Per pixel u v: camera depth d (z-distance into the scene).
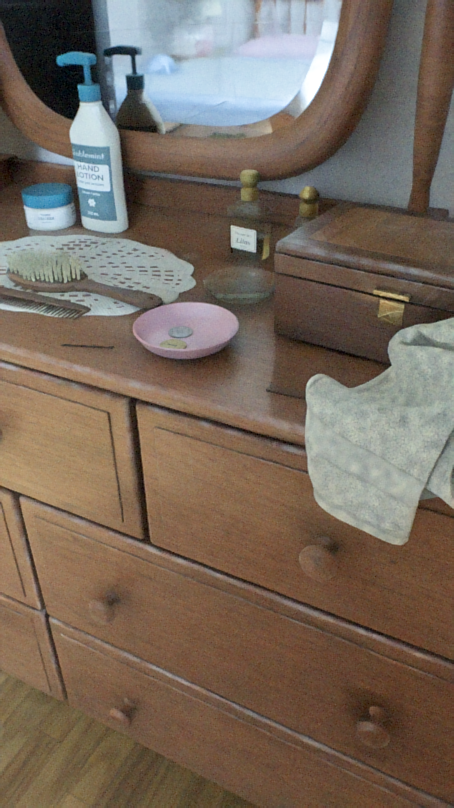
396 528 0.471
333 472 0.487
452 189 0.840
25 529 0.841
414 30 0.773
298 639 0.676
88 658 0.915
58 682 1.008
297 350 0.623
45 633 0.945
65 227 0.925
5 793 1.063
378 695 0.661
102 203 0.883
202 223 0.937
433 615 0.572
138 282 0.763
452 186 0.838
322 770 0.779
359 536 0.567
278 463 0.572
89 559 0.786
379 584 0.584
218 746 0.867
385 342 0.582
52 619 0.916
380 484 0.472
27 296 0.723
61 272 0.758
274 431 0.532
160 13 0.792
